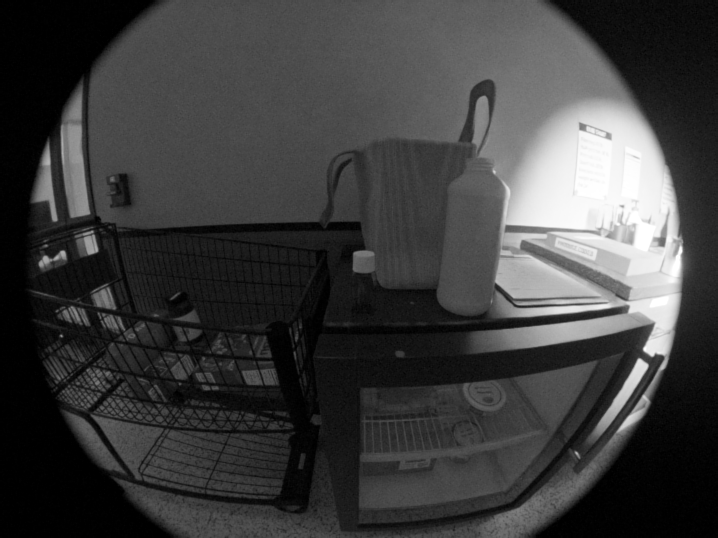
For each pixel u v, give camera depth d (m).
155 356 0.542
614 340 0.251
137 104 0.613
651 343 0.414
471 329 0.314
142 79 0.583
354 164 0.466
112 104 0.603
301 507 0.576
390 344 0.276
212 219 0.756
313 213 0.747
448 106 0.629
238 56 0.581
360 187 0.477
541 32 0.510
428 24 0.542
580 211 0.713
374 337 0.290
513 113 0.622
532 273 0.465
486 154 0.672
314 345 0.377
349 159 0.512
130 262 0.813
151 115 0.632
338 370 0.260
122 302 0.882
